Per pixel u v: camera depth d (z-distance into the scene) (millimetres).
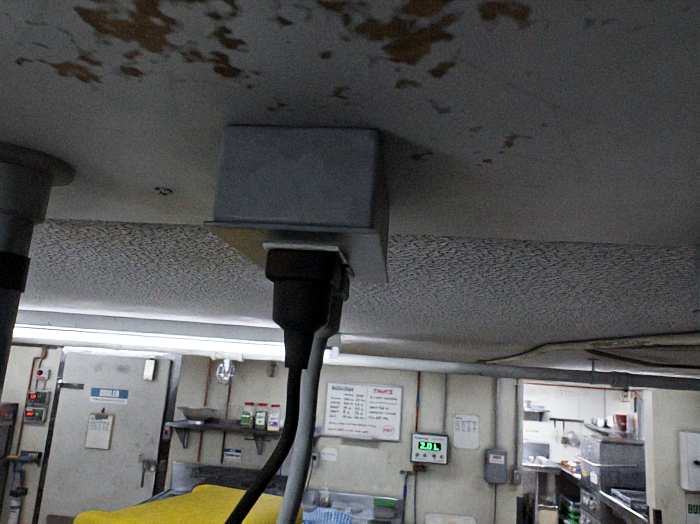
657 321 892
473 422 4401
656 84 172
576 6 139
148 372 4644
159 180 300
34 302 1398
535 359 2615
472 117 202
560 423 7762
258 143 218
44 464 4660
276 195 213
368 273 288
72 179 293
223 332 1696
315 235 213
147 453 4555
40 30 167
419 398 4480
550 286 644
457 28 151
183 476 4506
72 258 689
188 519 2313
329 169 213
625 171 242
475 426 4394
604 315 865
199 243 546
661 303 709
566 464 7299
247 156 218
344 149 214
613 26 146
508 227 343
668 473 4200
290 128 219
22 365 4853
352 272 283
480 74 173
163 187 312
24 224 275
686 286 586
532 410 7545
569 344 1397
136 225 489
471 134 216
